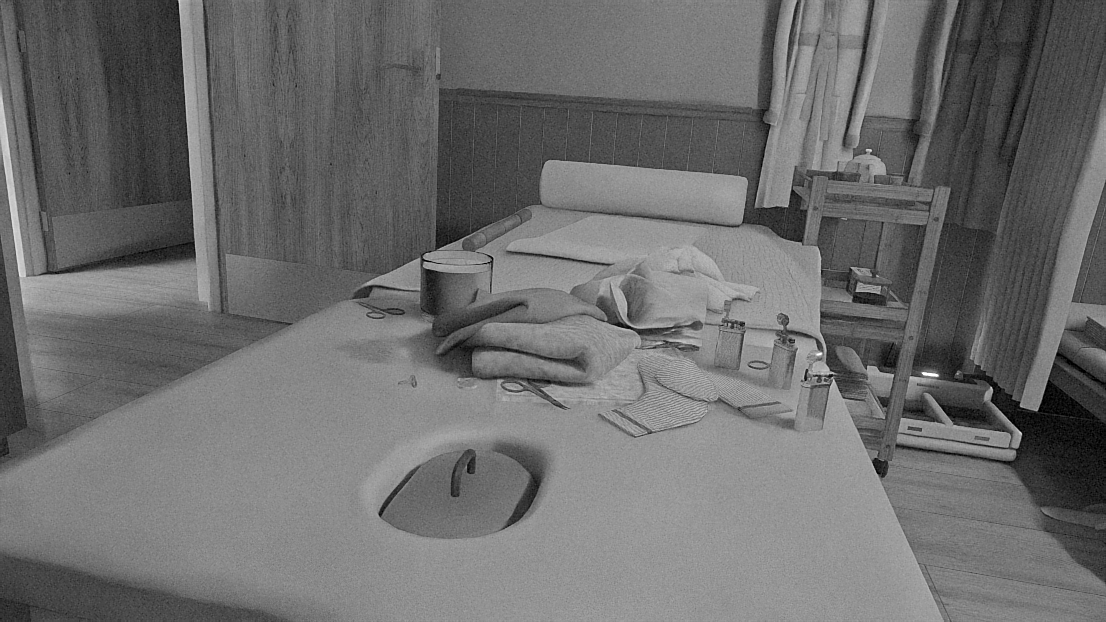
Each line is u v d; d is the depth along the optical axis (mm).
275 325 2894
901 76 2358
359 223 2683
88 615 499
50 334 2619
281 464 589
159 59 3836
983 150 2319
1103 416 1829
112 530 493
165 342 2619
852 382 2060
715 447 674
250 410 684
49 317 2801
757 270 1482
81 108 3441
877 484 634
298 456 604
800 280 1630
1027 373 1996
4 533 498
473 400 743
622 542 515
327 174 2669
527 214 1863
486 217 2783
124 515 506
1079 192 1820
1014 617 1430
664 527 537
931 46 2269
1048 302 1904
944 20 2217
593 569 482
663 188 2040
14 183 3217
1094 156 1786
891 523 571
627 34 2509
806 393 711
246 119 2704
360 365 818
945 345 2535
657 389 779
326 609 451
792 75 2392
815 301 1577
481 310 826
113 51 3564
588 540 514
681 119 2537
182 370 2374
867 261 2521
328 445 627
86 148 3496
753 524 549
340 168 2649
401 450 636
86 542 485
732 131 2510
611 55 2538
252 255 2845
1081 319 2222
